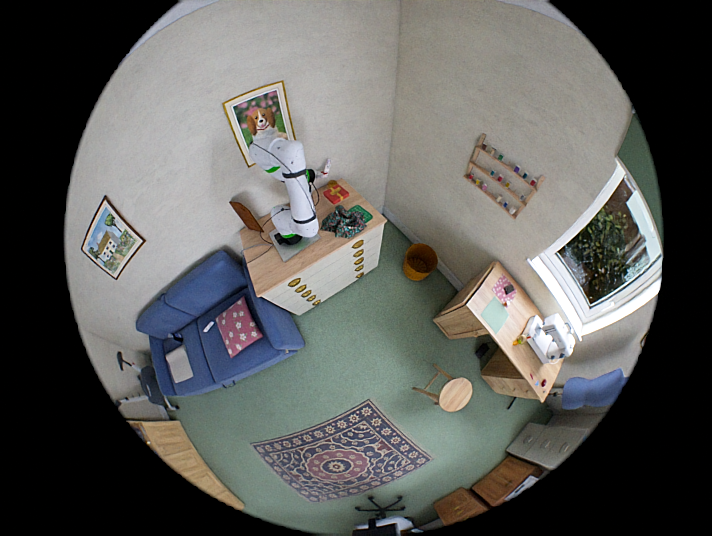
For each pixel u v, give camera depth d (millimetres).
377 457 685
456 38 420
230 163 785
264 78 552
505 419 695
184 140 478
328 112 951
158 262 686
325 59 638
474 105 678
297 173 613
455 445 662
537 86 294
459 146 947
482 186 959
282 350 1052
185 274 955
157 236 611
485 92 566
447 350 1344
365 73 835
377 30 567
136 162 275
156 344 656
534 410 591
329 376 1237
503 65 362
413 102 1013
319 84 760
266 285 900
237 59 369
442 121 935
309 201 701
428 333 1462
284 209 863
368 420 971
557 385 507
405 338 1448
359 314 1594
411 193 1650
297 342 1183
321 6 305
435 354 1334
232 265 1093
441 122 946
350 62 722
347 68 751
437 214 1488
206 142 590
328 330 1497
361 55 706
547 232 644
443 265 1744
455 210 1281
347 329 1508
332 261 1141
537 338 628
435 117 958
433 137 1080
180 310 888
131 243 413
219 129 599
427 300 1657
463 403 727
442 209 1403
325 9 333
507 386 751
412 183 1561
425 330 1482
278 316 1151
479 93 600
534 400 695
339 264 1236
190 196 702
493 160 792
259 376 1154
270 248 1044
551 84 217
